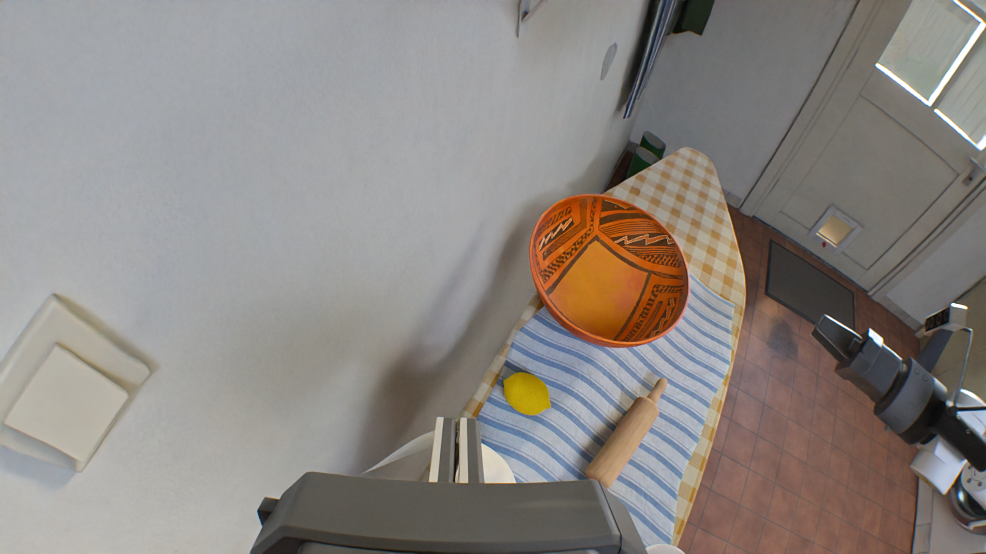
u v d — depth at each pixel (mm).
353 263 356
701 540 1176
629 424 515
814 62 1269
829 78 1252
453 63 346
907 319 1656
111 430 169
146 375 177
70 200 114
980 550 663
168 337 196
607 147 1494
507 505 101
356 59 242
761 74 1473
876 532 1095
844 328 382
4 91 69
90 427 139
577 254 676
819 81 1293
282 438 361
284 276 278
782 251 1893
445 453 141
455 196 489
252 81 181
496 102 466
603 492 107
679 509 487
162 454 215
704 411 562
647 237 642
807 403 1443
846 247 1736
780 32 1285
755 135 1698
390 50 266
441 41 313
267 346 290
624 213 648
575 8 540
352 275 363
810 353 1575
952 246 1228
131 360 165
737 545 1154
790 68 1363
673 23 1330
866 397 1444
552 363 602
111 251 143
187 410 229
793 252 1904
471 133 448
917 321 1608
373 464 660
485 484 108
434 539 87
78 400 131
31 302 107
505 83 462
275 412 334
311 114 232
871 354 335
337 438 482
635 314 619
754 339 1611
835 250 1783
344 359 416
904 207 1354
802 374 1518
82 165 114
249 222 226
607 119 1222
